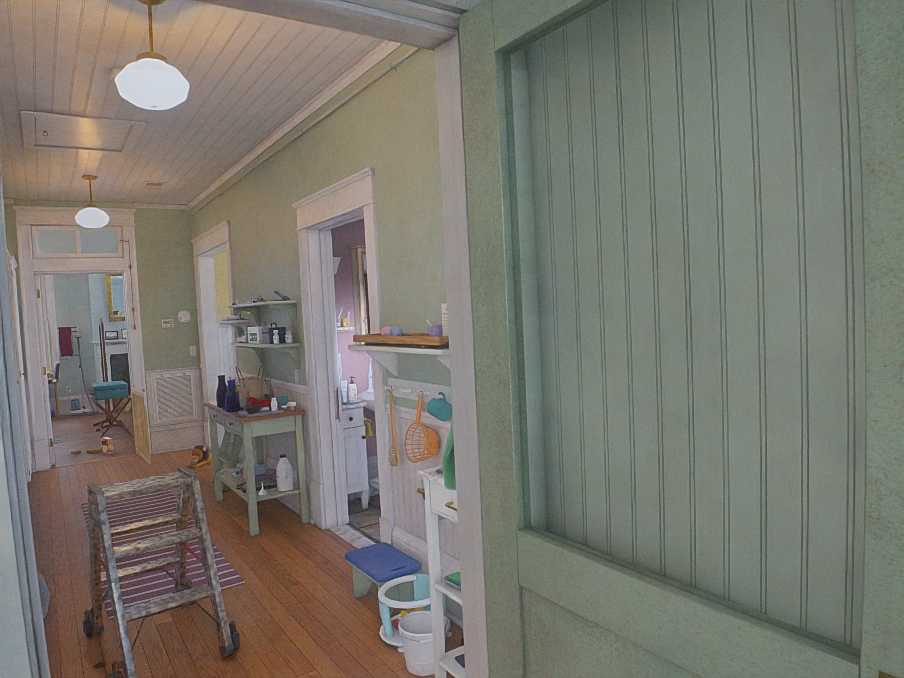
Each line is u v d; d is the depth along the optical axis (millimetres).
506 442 1194
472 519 1390
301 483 4313
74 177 5338
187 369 7017
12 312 5301
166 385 6885
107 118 3851
